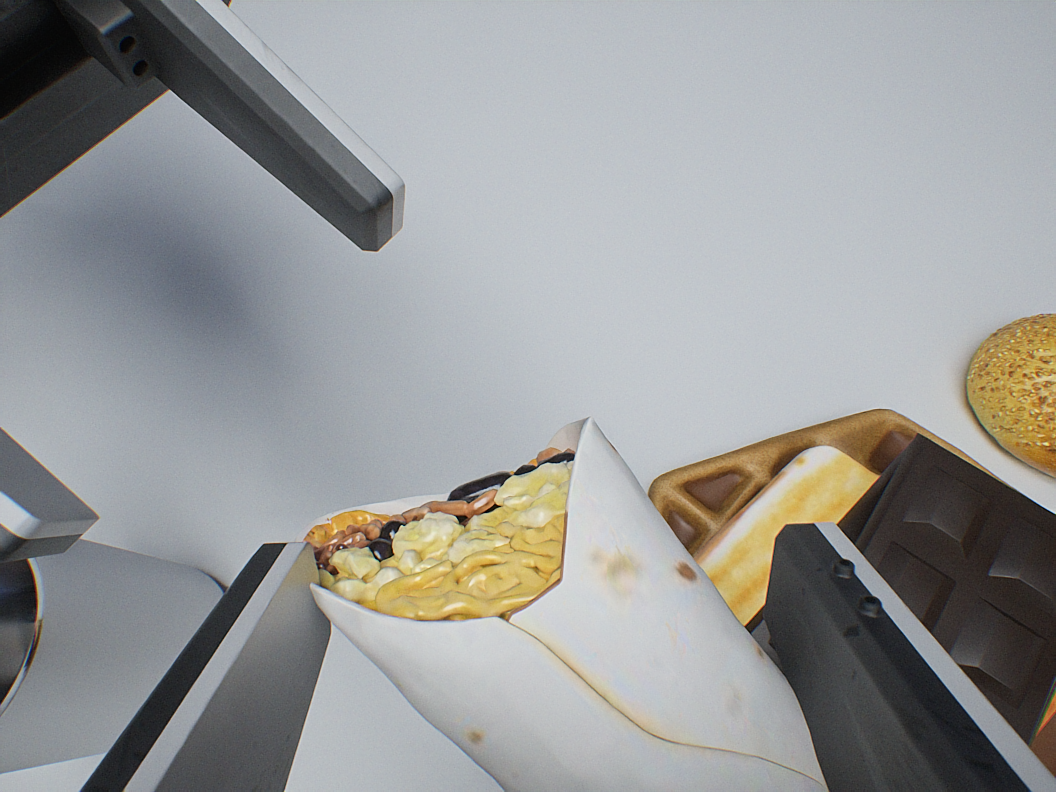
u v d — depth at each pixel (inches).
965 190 12.56
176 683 2.83
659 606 3.40
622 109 13.91
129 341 12.27
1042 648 7.26
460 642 3.28
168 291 12.68
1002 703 7.09
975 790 2.19
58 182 14.00
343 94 14.57
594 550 3.41
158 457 11.28
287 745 3.49
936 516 7.74
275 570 3.62
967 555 7.68
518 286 12.27
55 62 4.53
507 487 4.51
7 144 4.54
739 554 8.57
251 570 3.63
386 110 14.30
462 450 11.01
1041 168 12.67
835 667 3.09
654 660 3.28
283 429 11.36
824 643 3.21
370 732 9.37
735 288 11.98
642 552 3.52
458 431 11.16
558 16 15.20
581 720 3.17
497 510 4.51
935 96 13.56
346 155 4.10
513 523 4.12
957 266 11.90
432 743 9.26
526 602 3.43
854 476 8.91
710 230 12.53
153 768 2.42
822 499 8.80
